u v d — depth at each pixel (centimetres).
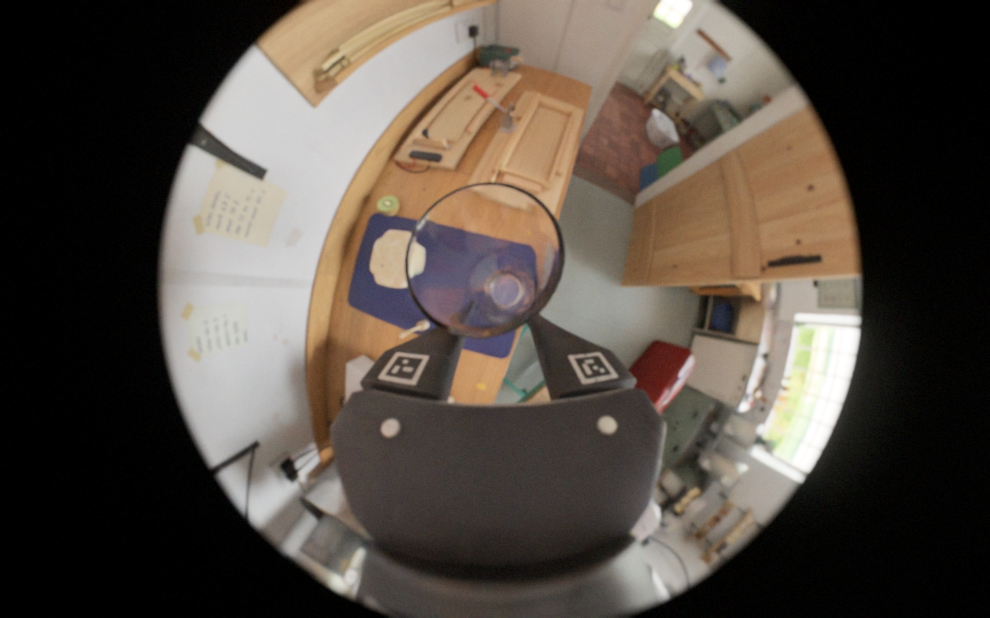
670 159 94.8
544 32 30.1
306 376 26.6
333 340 34.4
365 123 24.2
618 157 140.6
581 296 131.7
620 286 132.8
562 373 6.6
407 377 5.7
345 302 35.2
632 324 134.2
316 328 30.1
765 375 52.0
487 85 37.4
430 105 38.1
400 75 22.3
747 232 33.7
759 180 23.8
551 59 44.2
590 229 134.3
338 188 27.3
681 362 90.1
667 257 87.5
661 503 61.1
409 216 37.2
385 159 35.8
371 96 20.4
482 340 37.0
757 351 55.7
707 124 121.8
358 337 35.2
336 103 14.4
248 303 11.5
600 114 142.8
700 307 142.4
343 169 26.1
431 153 34.7
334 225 29.3
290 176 14.4
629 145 143.1
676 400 121.6
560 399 5.8
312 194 21.2
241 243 8.7
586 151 137.9
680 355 95.2
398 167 37.3
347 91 14.5
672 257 83.2
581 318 131.1
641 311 135.3
